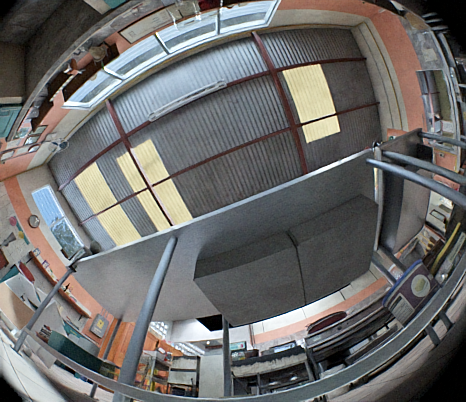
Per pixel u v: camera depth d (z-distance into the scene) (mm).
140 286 913
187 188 2985
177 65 2126
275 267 681
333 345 1017
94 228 3292
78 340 552
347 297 3329
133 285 913
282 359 1354
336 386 91
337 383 95
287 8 1184
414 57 727
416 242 1303
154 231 3326
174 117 2486
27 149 1491
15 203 1586
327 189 690
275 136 2657
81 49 672
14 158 1304
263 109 2466
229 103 2435
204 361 1693
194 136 2619
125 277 888
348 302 3149
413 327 83
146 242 783
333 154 2778
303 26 1704
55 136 1955
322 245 647
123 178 2865
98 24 373
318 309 3520
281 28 1768
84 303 2389
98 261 849
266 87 2325
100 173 2805
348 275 742
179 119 2512
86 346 501
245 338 3603
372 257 767
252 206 716
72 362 195
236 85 2315
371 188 689
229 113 2497
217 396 1115
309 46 1956
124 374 193
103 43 913
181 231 758
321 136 2636
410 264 1261
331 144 2702
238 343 3034
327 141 2682
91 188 2911
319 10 1152
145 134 2567
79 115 1982
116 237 3400
